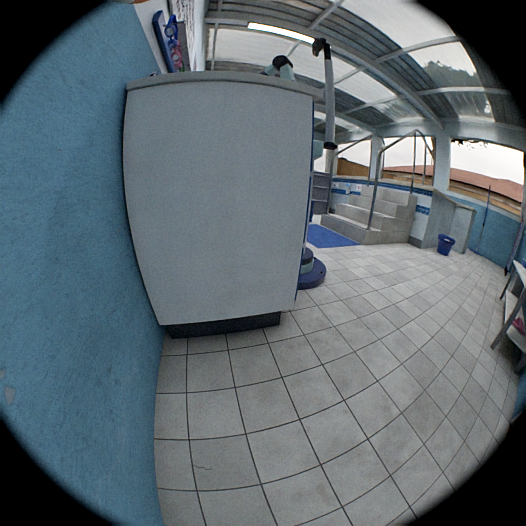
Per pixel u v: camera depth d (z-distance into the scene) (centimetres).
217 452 25.4
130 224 39.0
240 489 16.4
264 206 47.3
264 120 36.9
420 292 87.8
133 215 38.4
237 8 61.1
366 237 167.1
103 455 8.1
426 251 169.3
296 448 26.9
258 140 39.1
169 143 33.7
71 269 17.5
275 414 36.5
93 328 20.9
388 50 86.5
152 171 35.4
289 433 31.1
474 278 100.7
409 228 184.9
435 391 30.3
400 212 167.8
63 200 14.9
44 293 11.1
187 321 57.0
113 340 26.4
